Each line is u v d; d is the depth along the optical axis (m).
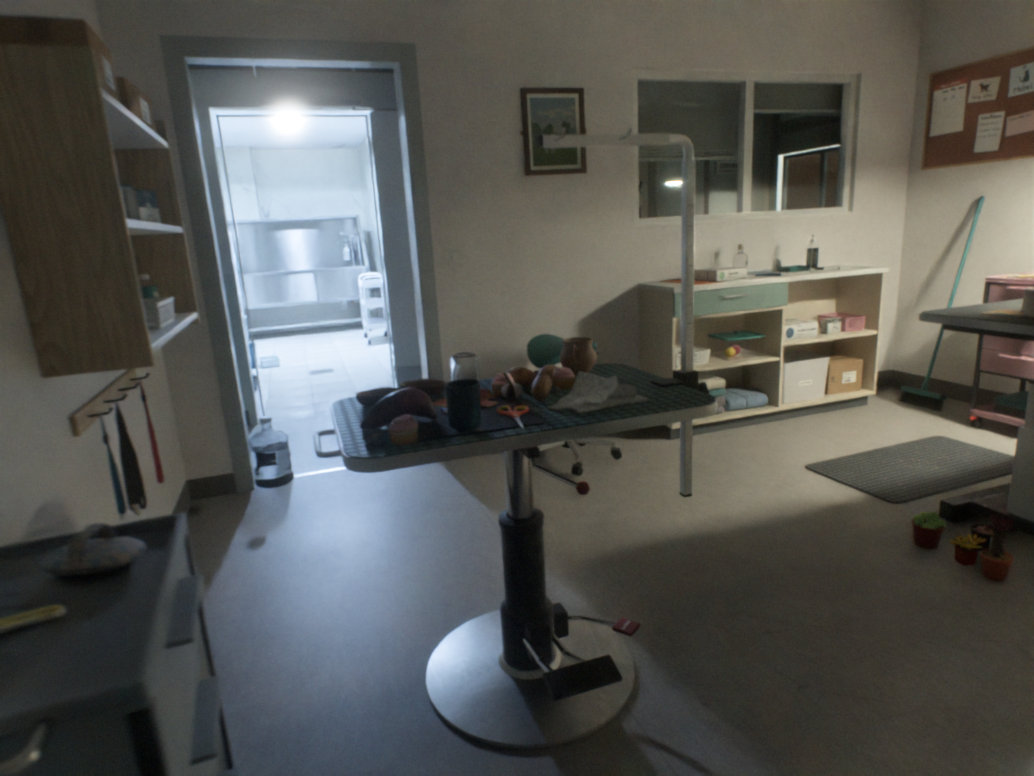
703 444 3.600
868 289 4.023
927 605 2.033
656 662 1.842
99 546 0.851
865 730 1.559
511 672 1.774
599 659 1.479
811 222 4.096
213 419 3.181
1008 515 2.420
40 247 1.559
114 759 0.606
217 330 3.097
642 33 3.480
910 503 2.738
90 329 1.629
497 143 3.351
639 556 2.433
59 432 1.686
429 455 1.319
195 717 0.832
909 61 4.082
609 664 1.468
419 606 2.189
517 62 3.298
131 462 2.076
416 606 2.190
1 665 0.660
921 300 4.293
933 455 3.225
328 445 3.965
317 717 1.706
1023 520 2.374
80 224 1.576
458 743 1.592
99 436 1.996
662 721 1.624
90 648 0.680
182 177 2.923
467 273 3.443
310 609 2.209
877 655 1.819
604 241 3.661
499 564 2.434
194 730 0.810
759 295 3.629
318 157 9.160
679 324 3.922
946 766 1.447
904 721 1.580
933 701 1.638
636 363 3.895
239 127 7.137
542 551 1.736
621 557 2.433
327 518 2.924
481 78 3.257
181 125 2.874
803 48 3.817
